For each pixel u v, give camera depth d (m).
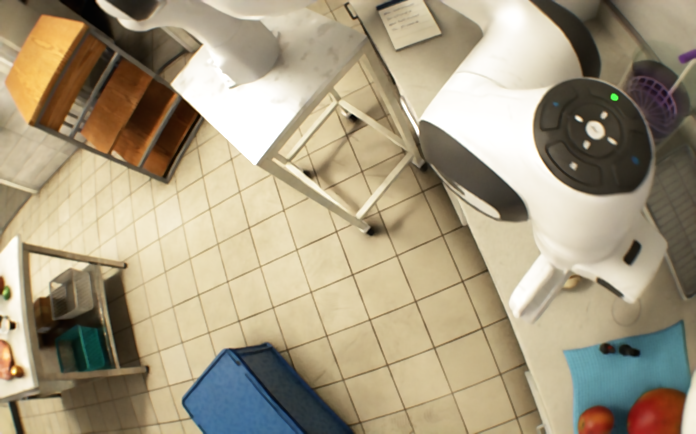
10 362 1.120
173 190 2.015
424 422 1.366
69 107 1.305
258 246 1.759
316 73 0.785
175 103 1.820
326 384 1.521
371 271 1.572
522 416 1.256
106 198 2.227
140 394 1.813
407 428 1.380
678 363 0.455
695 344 0.452
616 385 0.490
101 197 2.251
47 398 2.131
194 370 1.730
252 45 0.758
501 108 0.210
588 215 0.177
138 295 1.949
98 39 1.254
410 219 1.569
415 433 1.365
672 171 0.525
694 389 0.153
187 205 1.955
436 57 0.718
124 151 1.884
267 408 1.245
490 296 1.406
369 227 1.533
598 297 0.537
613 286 0.259
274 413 1.233
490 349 1.360
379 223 1.606
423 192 1.577
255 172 1.855
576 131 0.169
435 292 1.475
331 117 1.791
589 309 0.538
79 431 1.943
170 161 2.010
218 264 1.809
